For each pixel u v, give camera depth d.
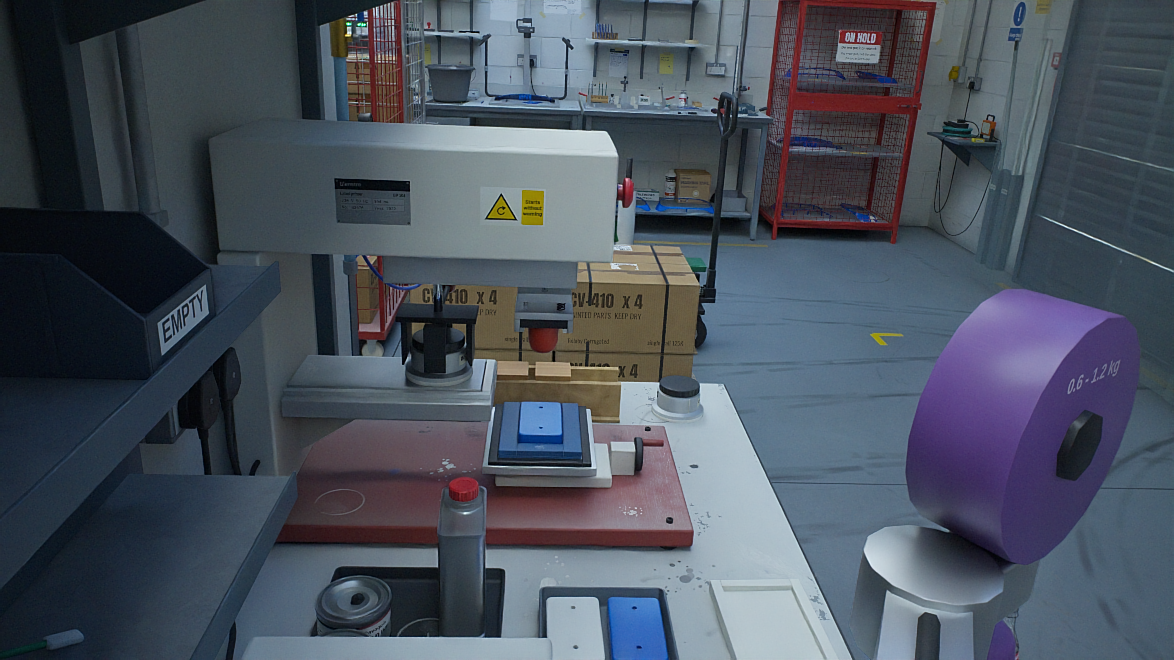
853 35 5.984
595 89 6.633
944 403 0.258
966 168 6.541
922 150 6.957
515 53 6.558
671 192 6.787
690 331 3.079
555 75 6.627
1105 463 0.292
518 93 6.617
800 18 5.955
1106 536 2.850
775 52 6.594
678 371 3.130
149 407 0.474
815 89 6.110
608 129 6.786
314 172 0.975
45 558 0.633
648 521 1.119
